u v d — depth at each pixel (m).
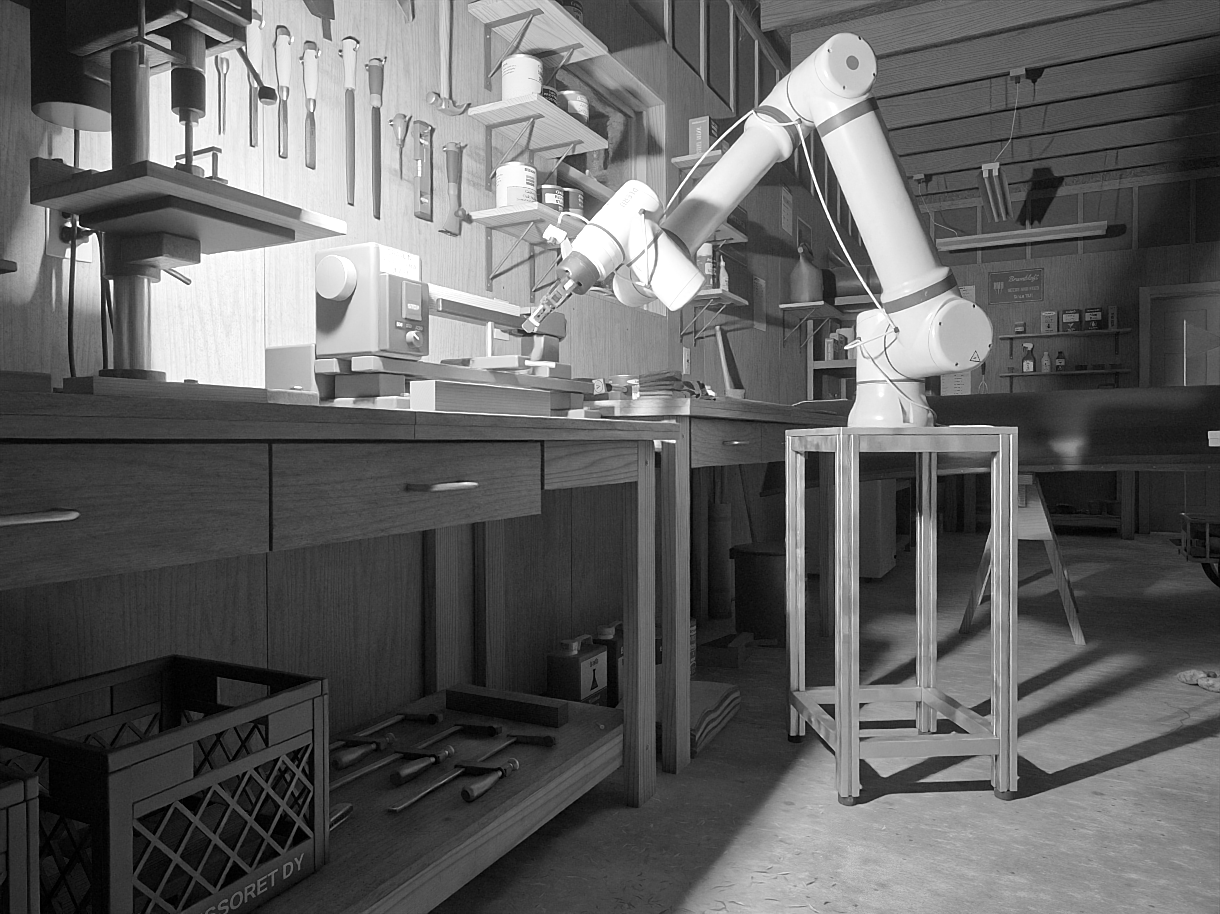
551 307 1.560
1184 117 6.202
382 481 1.116
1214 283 6.907
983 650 3.191
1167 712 2.455
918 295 1.787
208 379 1.562
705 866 1.574
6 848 0.828
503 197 2.229
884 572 4.747
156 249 1.110
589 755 1.704
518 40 2.423
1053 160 7.139
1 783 0.861
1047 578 4.859
